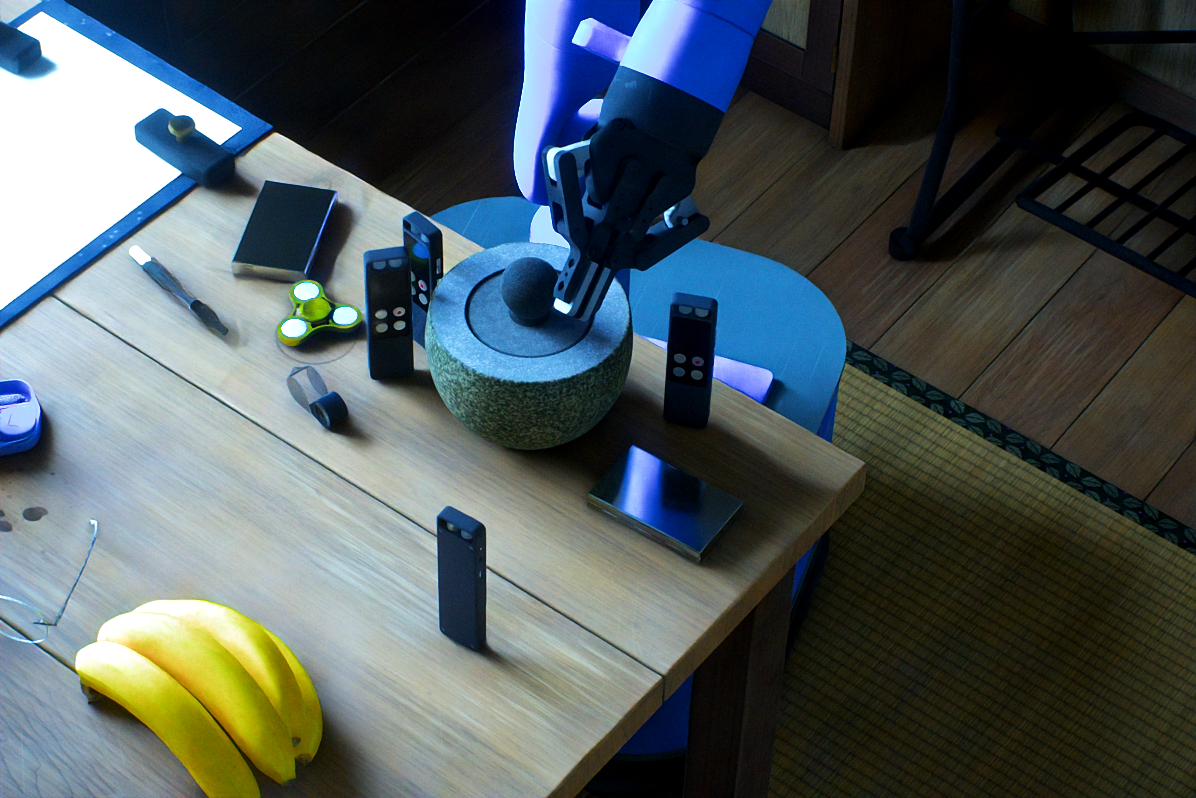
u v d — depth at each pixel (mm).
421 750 1864
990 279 3223
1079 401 3094
